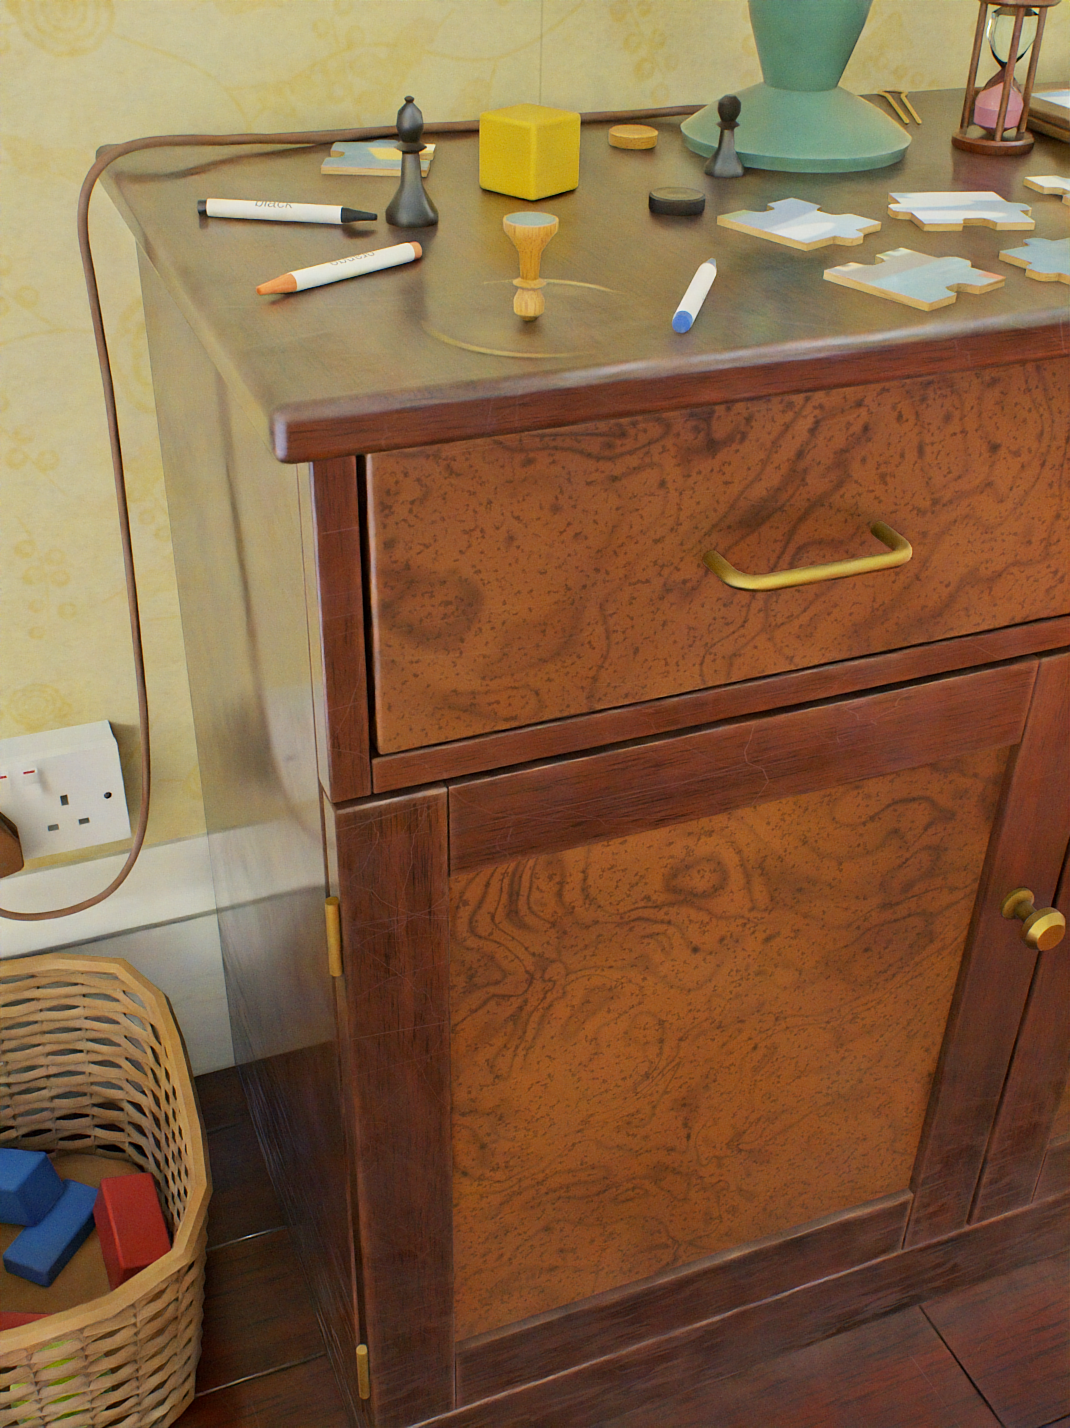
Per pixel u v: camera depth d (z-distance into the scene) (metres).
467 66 0.992
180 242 0.738
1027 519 0.765
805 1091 0.960
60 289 0.967
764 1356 1.100
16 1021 1.178
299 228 0.762
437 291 0.684
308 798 0.745
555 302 0.675
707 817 0.800
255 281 0.690
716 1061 0.910
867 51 1.093
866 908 0.889
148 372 1.016
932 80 1.125
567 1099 0.876
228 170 0.855
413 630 0.660
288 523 0.663
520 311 0.647
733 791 0.786
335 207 0.765
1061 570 0.793
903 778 0.842
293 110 0.965
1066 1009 1.010
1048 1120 1.076
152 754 1.171
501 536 0.652
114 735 1.149
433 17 0.968
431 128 0.938
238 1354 1.104
